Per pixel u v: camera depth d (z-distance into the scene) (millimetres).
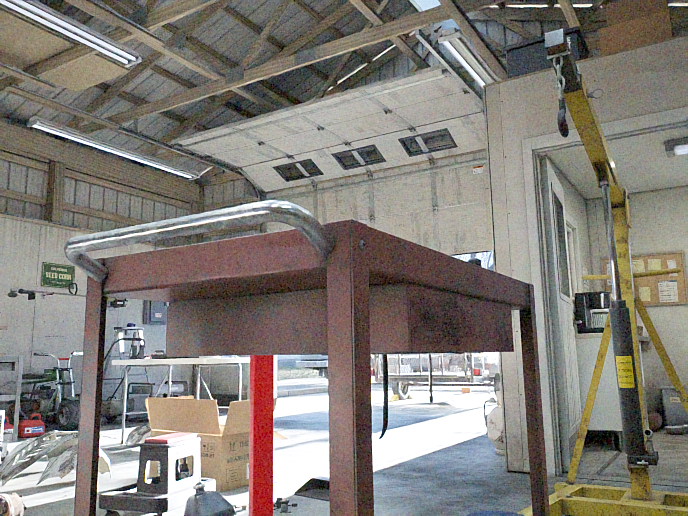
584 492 2561
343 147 7795
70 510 2984
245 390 9120
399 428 6201
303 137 7489
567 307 4354
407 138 7406
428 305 795
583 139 2176
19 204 7566
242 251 708
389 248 704
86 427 806
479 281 965
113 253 8462
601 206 6655
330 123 7057
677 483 3349
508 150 4057
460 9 5048
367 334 633
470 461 4187
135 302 8697
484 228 7229
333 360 619
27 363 7250
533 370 1219
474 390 12398
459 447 4839
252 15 7298
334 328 623
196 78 8051
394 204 7913
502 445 4404
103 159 8453
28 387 7230
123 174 8721
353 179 8280
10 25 5468
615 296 2330
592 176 5881
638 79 3686
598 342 4690
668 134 4785
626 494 2412
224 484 3366
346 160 8762
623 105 3711
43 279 7518
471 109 6723
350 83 8823
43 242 7586
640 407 2391
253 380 1939
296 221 601
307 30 7821
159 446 2719
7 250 7185
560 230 4638
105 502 2669
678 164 5551
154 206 9440
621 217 2601
